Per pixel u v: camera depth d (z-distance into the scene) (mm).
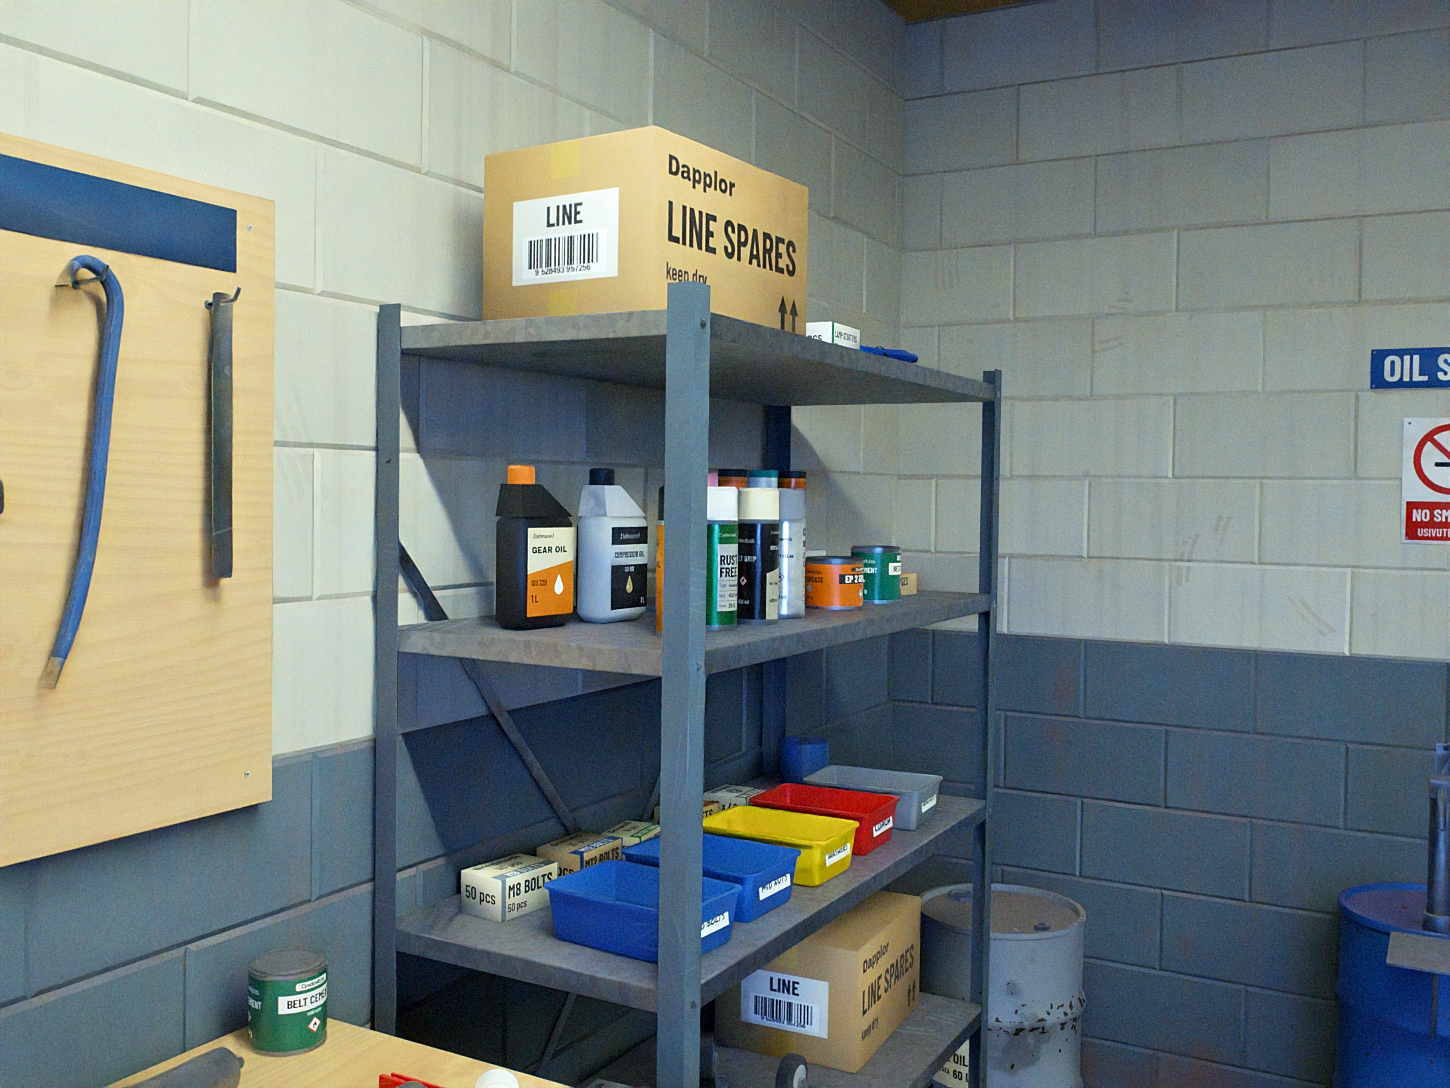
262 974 1551
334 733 1770
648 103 2415
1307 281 3031
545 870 1918
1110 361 3251
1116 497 3250
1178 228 3171
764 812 2222
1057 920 3016
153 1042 1532
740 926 1847
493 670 2062
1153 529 3207
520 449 2106
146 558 1473
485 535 2036
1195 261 3150
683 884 1587
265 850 1672
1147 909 3228
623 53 2331
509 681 2098
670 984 1598
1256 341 3087
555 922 1776
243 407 1586
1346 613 3004
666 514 1590
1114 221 3240
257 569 1611
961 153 3426
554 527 1835
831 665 3177
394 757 1808
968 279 3422
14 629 1339
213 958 1604
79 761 1407
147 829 1483
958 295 3436
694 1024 1611
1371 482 2976
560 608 1849
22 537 1344
